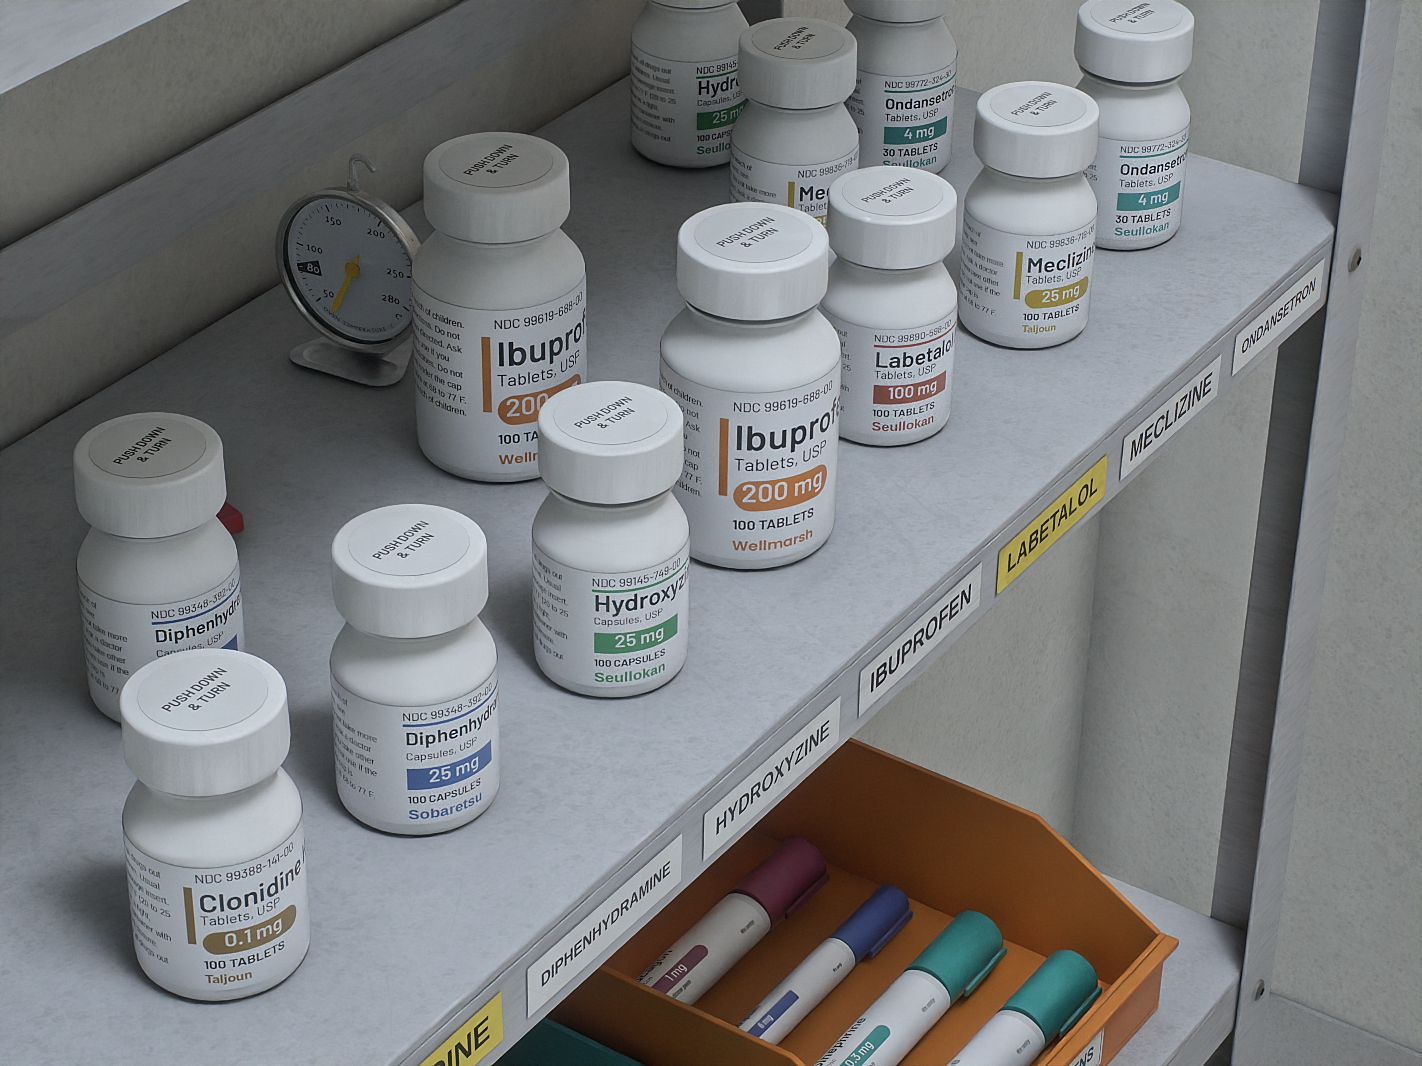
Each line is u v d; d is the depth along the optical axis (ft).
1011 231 3.792
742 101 4.228
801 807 4.935
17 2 2.049
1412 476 6.024
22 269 3.589
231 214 3.908
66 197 3.656
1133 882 6.841
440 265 3.511
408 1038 2.856
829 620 3.401
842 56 3.892
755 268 3.301
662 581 3.220
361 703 3.017
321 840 3.085
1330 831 6.493
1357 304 4.272
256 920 2.850
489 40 4.189
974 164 4.280
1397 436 6.004
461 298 3.492
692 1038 4.338
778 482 3.413
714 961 4.674
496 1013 2.957
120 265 3.724
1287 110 5.834
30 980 2.913
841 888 4.905
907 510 3.579
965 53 5.367
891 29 4.134
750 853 4.972
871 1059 4.499
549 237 3.520
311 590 3.434
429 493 3.595
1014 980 4.736
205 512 3.125
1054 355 3.866
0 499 3.573
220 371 3.809
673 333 3.408
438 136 4.210
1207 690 6.509
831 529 3.517
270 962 2.882
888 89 4.152
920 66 4.143
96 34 2.118
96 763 3.180
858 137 3.990
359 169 4.092
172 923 2.844
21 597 3.416
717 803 3.196
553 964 3.019
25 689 3.280
